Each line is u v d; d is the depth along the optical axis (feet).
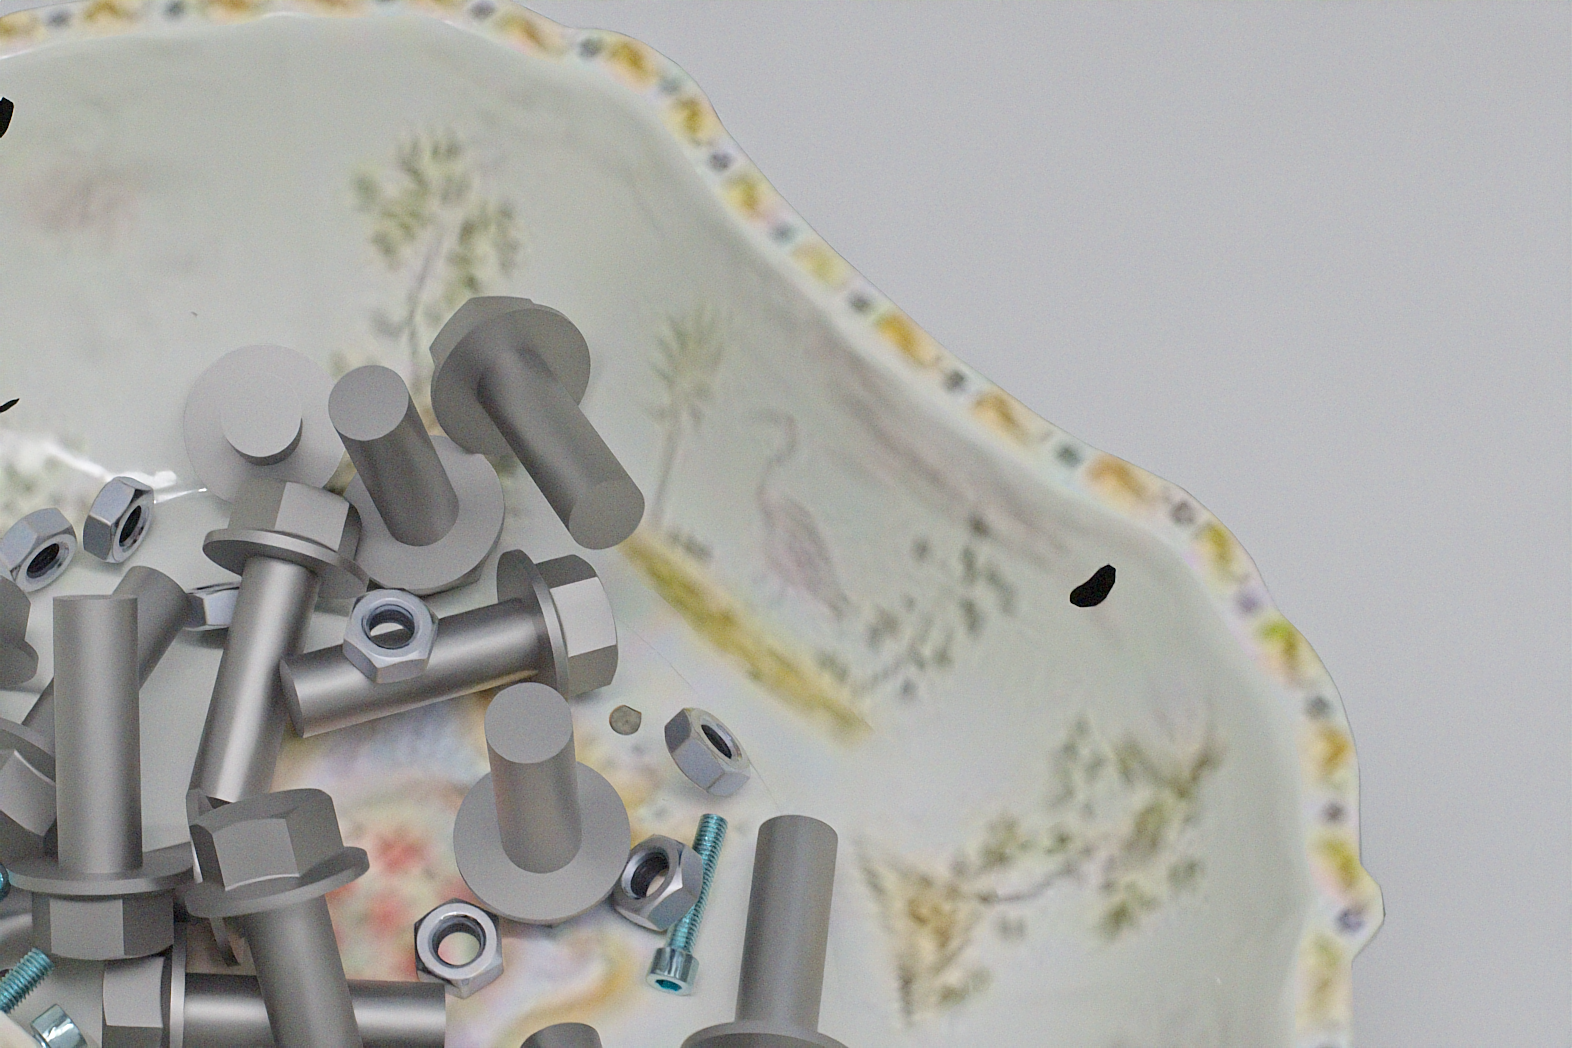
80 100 1.819
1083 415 2.001
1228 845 1.584
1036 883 1.697
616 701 1.822
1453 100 2.170
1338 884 1.505
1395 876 1.818
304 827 1.567
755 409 1.782
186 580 1.859
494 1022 1.703
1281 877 1.528
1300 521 1.960
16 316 1.867
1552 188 2.127
